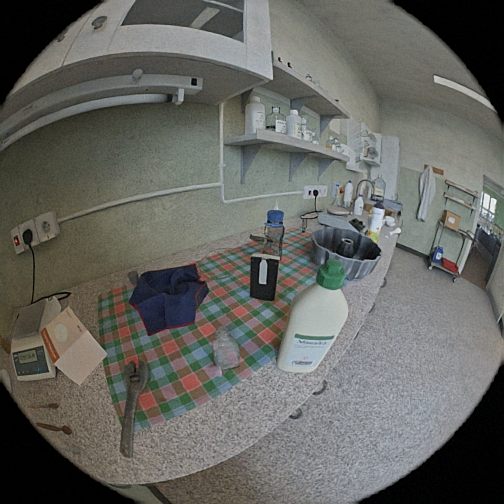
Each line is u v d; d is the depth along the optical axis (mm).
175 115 476
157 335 315
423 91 888
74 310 316
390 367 806
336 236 653
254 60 281
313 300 185
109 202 439
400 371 734
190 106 492
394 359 856
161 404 179
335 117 934
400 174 2291
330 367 250
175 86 290
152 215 565
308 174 1077
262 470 328
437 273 1768
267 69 313
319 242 642
